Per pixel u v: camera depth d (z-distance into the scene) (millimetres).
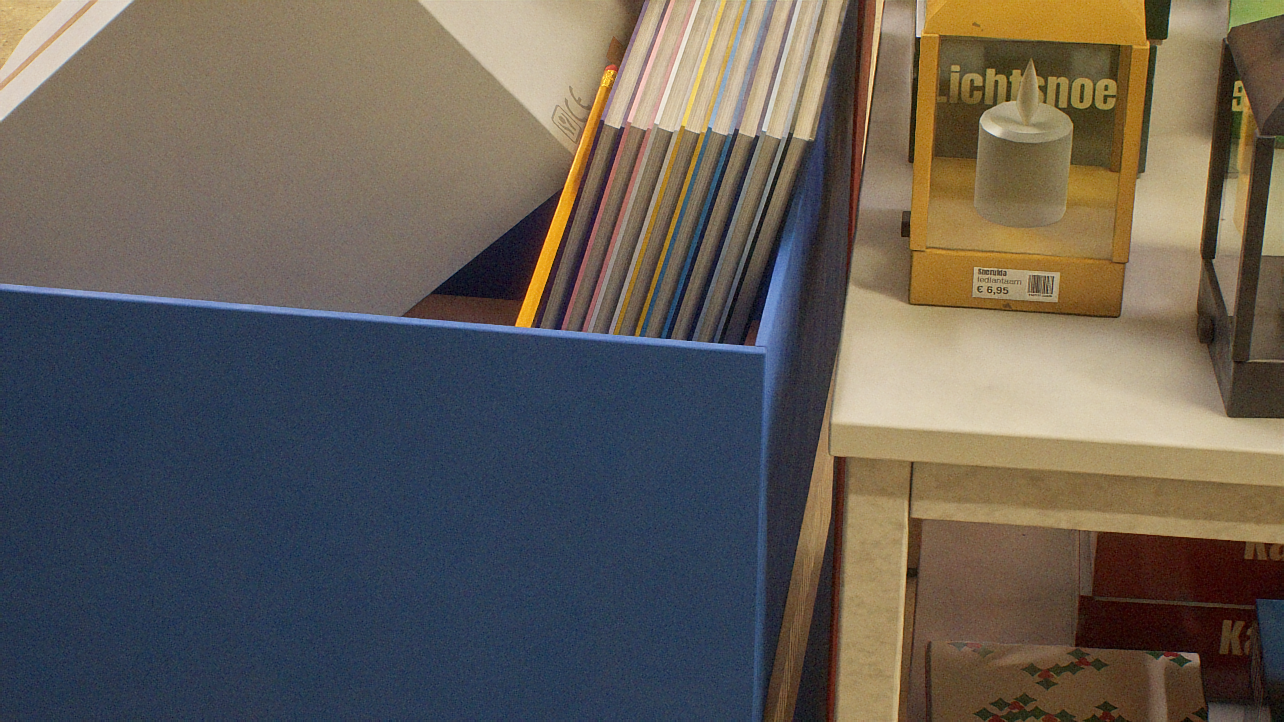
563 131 1515
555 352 1404
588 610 1471
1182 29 1784
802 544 1690
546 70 1538
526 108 1502
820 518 1812
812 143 1457
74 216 1569
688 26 1557
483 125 1509
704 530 1439
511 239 1880
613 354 1400
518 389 1417
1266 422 1418
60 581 1509
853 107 1806
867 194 1606
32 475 1481
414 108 1510
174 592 1502
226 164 1541
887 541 1454
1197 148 1654
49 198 1565
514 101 1500
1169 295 1518
